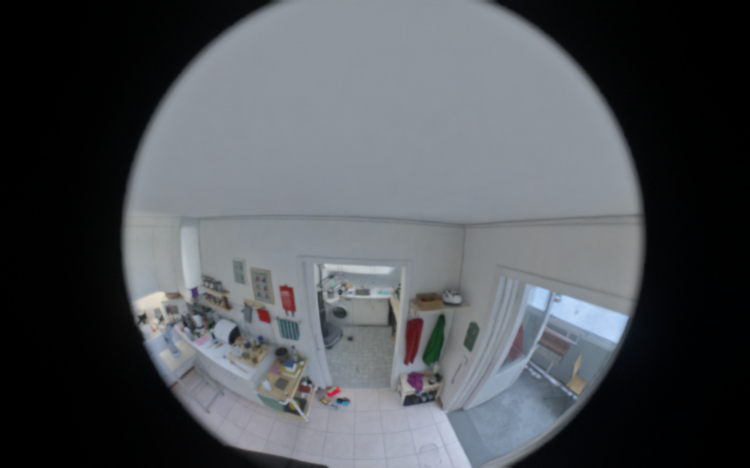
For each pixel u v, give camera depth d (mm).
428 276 1321
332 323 2895
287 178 299
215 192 292
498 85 54
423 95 90
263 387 599
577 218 288
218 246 1036
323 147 186
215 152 114
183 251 694
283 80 59
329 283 3211
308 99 90
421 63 56
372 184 372
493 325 854
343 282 2788
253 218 1101
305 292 1205
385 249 1265
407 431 678
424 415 886
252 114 83
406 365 1279
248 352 813
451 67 54
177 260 626
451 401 883
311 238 1187
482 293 1009
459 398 868
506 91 55
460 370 989
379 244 1257
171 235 588
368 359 1983
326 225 1199
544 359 907
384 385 1435
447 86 74
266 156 181
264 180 289
